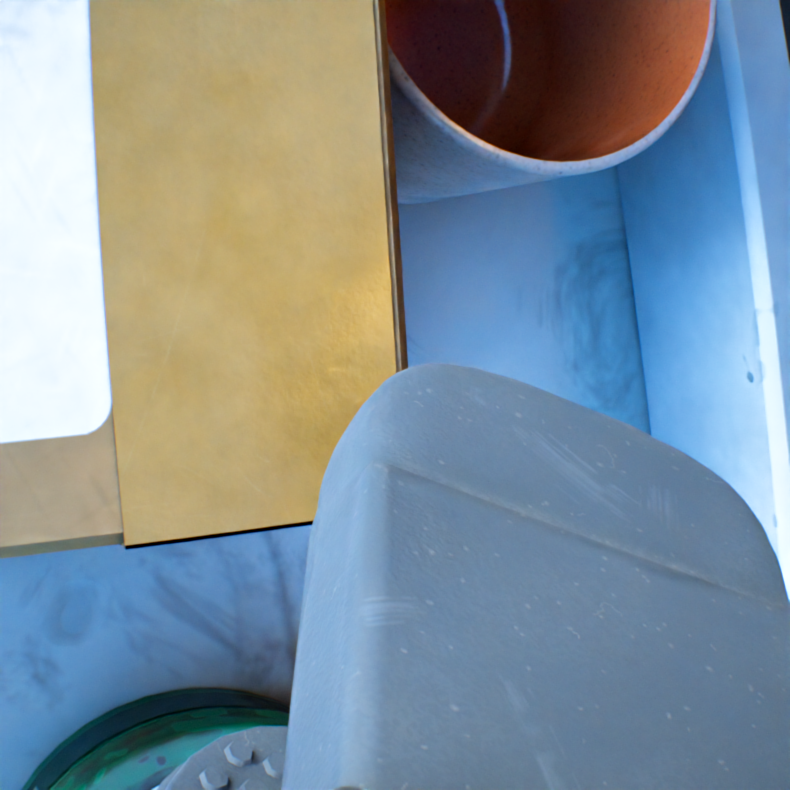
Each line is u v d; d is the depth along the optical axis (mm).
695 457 319
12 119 164
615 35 278
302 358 182
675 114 242
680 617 86
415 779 64
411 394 97
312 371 183
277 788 125
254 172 178
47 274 167
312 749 69
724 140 286
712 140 290
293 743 73
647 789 71
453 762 66
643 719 75
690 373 315
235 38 176
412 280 309
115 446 172
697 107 292
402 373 99
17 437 167
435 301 312
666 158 308
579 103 287
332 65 182
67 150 168
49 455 169
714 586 91
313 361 183
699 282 305
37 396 168
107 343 171
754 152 282
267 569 298
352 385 186
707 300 303
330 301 184
